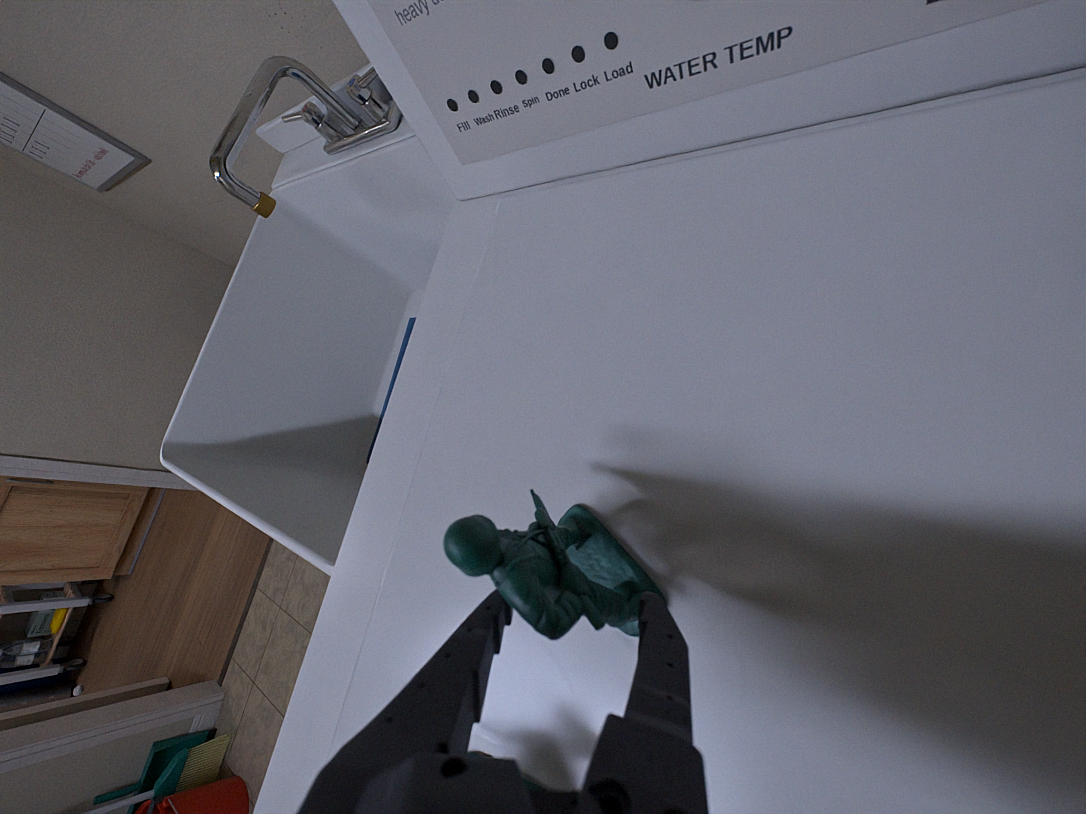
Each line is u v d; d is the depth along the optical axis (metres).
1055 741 0.101
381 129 0.552
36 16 0.628
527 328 0.229
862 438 0.138
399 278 0.942
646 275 0.199
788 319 0.160
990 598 0.113
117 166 1.017
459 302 0.296
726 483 0.155
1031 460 0.117
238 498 0.511
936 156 0.150
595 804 0.061
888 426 0.135
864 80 0.175
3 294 1.193
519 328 0.232
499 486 0.208
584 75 0.215
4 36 0.688
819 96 0.186
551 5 0.196
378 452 0.295
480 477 0.216
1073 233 0.126
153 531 2.632
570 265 0.226
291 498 0.568
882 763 0.115
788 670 0.131
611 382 0.192
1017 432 0.120
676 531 0.159
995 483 0.119
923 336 0.137
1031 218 0.132
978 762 0.106
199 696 1.725
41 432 1.281
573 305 0.217
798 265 0.164
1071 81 0.137
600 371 0.197
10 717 1.611
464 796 0.062
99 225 1.332
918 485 0.127
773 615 0.137
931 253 0.143
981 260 0.135
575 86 0.222
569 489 0.188
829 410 0.145
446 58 0.236
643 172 0.218
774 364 0.158
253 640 1.788
